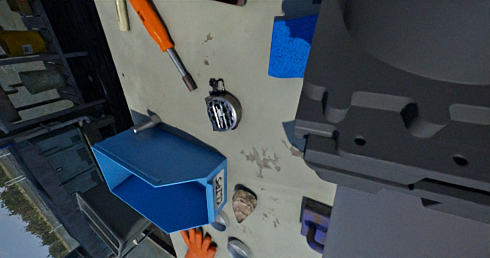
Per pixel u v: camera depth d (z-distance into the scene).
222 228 0.527
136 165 0.372
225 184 0.438
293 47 0.222
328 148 0.054
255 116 0.324
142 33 0.378
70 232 3.068
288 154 0.323
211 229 0.581
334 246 0.179
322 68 0.055
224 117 0.324
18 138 1.853
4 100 1.800
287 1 0.230
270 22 0.250
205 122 0.394
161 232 3.588
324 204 0.329
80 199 1.479
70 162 2.234
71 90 2.216
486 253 0.133
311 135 0.057
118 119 2.530
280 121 0.304
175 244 0.806
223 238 0.567
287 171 0.339
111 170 0.469
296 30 0.214
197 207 0.455
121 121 2.510
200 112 0.389
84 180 2.403
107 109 2.570
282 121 0.302
